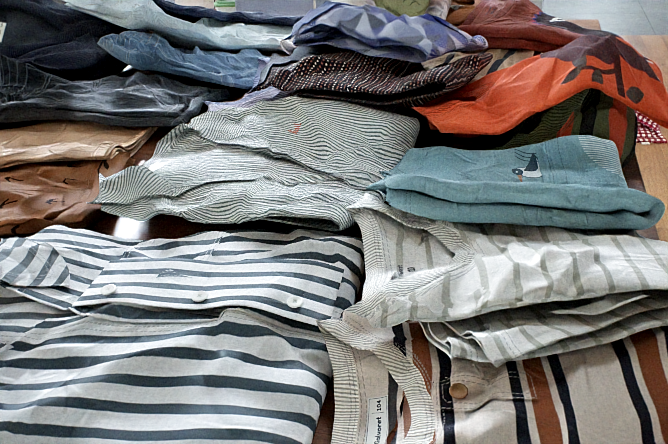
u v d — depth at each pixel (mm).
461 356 371
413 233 509
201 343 423
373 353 410
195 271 488
